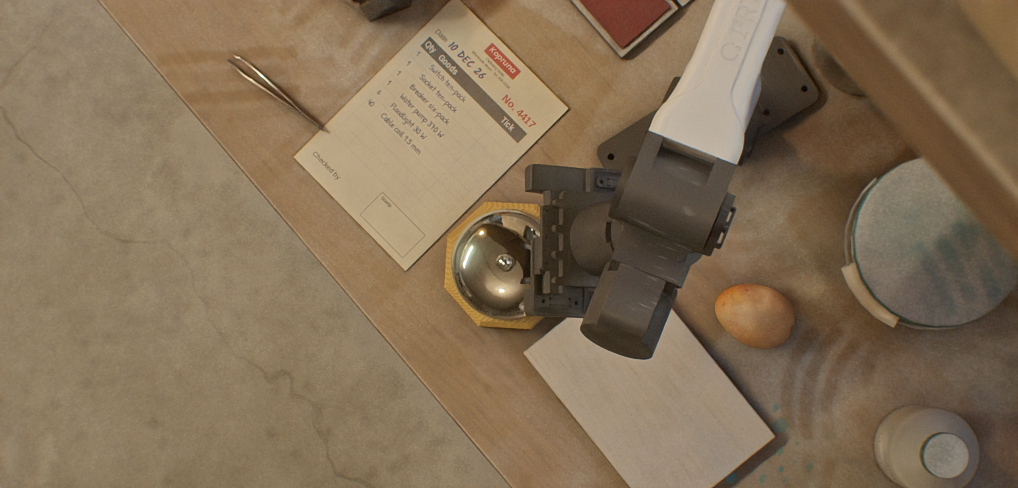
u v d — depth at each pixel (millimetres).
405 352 1710
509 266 1632
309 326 2584
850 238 1689
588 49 1713
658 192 1294
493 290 1651
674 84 1606
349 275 1717
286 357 2584
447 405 1705
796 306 1689
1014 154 200
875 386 1681
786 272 1691
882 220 1572
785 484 1681
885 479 1676
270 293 2590
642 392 1679
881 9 202
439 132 1716
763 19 1295
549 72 1714
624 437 1678
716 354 1691
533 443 1698
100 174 2614
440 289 1711
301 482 2574
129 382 2596
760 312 1637
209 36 1737
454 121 1715
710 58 1297
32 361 2607
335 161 1721
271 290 2590
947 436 1511
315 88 1728
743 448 1671
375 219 1715
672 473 1673
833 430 1681
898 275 1569
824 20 213
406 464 2566
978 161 202
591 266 1438
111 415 2596
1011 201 201
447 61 1719
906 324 1631
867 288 1580
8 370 2608
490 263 1652
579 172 1484
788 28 1702
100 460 2593
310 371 2581
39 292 2611
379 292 1714
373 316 1713
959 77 201
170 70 1737
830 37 217
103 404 2597
